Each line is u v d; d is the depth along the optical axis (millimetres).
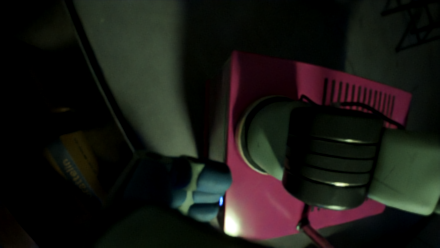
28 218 620
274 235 534
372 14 1100
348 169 193
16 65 431
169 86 901
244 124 374
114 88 829
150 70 855
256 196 477
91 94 646
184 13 821
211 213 89
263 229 515
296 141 229
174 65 880
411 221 2082
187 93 934
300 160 224
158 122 932
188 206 85
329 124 191
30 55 481
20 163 495
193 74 917
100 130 691
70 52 580
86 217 613
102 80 802
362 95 491
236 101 398
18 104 465
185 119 967
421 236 1989
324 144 198
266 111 330
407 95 553
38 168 520
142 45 812
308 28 1009
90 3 684
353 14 1061
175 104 932
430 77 1467
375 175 201
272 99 375
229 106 400
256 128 343
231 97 393
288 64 407
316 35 1034
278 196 497
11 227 154
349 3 1032
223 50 923
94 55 760
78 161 580
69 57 583
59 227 590
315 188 212
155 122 928
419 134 162
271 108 323
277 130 309
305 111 212
